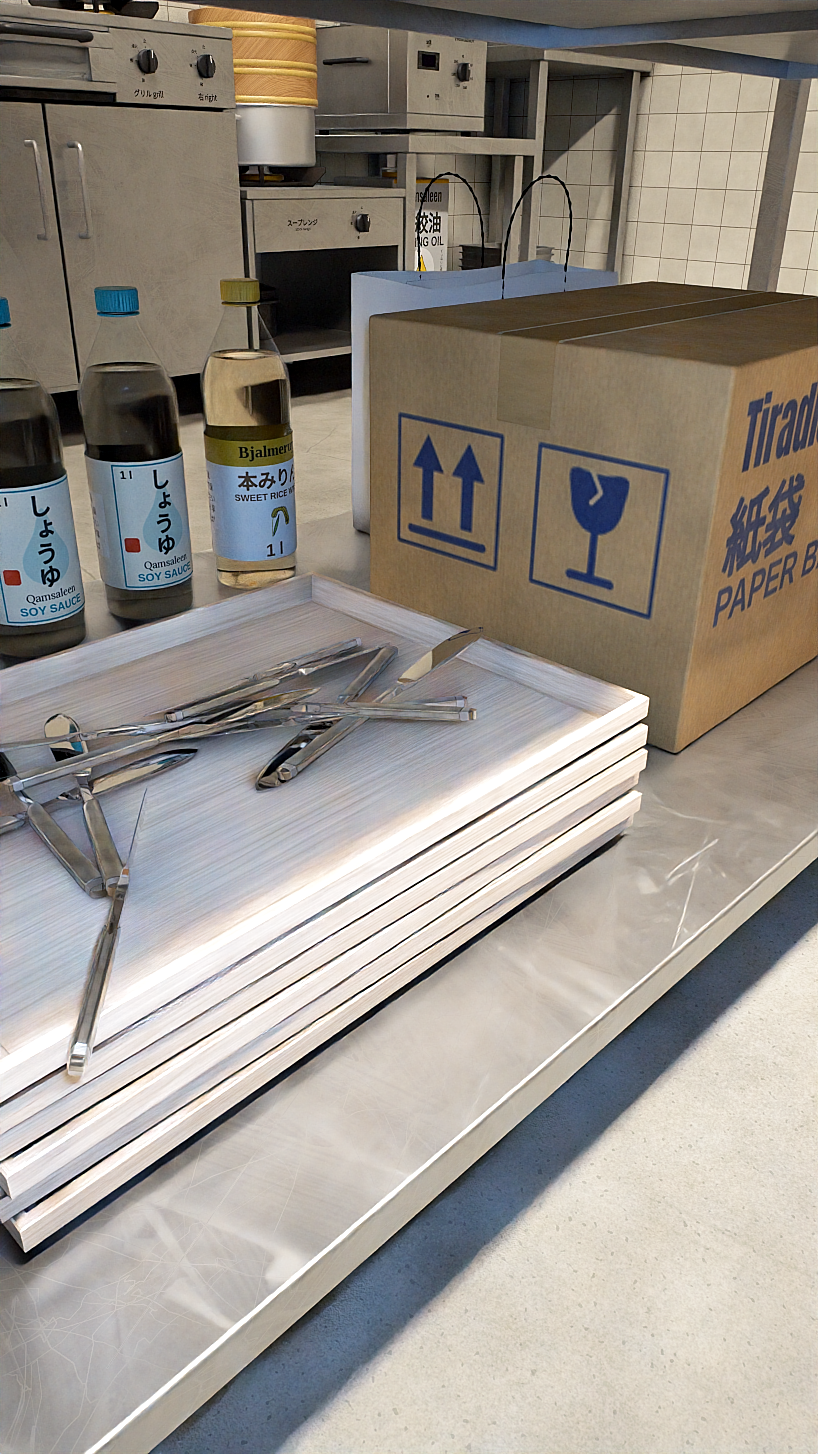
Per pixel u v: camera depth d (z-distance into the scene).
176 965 0.390
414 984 0.520
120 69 2.045
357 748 0.566
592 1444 0.520
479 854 0.513
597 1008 0.507
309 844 0.486
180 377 3.023
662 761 0.718
